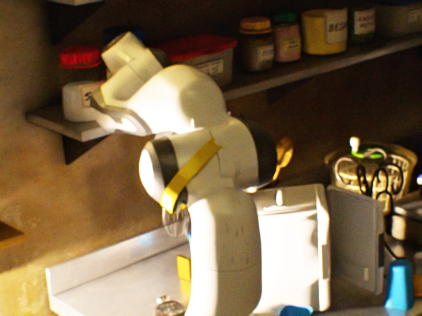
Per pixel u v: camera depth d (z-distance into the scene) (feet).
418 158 10.317
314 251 6.987
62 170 7.662
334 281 7.743
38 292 7.769
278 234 6.965
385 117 10.061
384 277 7.748
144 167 4.978
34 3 7.185
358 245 7.307
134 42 6.294
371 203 7.086
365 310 7.268
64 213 7.763
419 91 10.328
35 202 7.567
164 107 5.206
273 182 8.667
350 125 9.739
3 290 7.555
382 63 9.845
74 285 7.907
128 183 8.109
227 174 4.973
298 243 6.974
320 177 9.532
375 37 9.008
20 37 7.172
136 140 8.064
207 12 8.250
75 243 7.896
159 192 4.945
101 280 8.001
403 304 7.236
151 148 4.962
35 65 7.303
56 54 7.399
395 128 10.205
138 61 6.126
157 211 8.376
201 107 5.090
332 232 7.498
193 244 4.964
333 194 7.386
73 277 7.883
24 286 7.671
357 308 7.304
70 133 6.886
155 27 7.937
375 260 7.193
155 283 7.892
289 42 8.139
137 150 8.094
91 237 7.986
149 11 7.864
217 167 4.947
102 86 6.154
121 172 8.037
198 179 4.921
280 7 8.777
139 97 5.553
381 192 7.757
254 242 4.890
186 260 7.840
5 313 7.613
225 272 4.878
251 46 7.888
